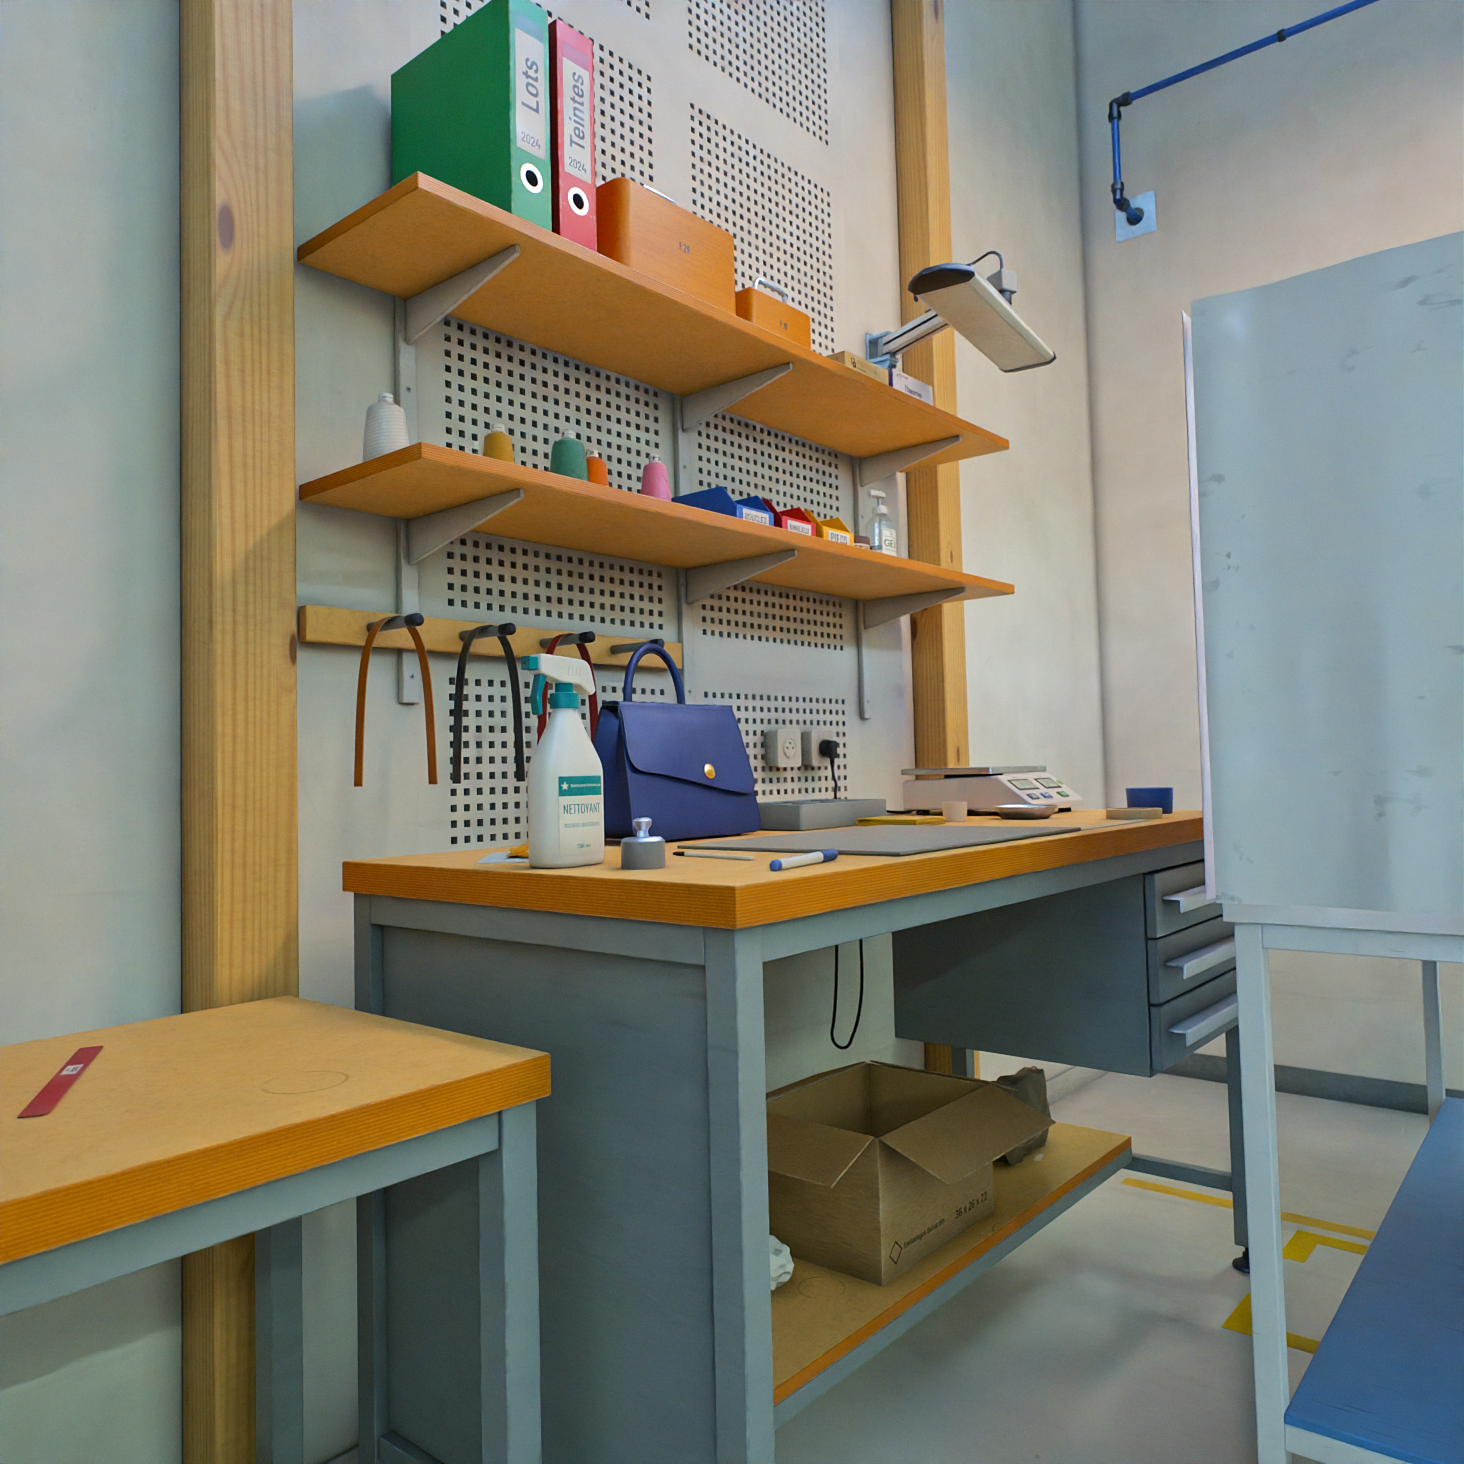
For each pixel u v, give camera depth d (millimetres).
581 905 1166
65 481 1348
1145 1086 3443
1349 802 1271
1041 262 3536
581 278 1650
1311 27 3218
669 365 2013
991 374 3233
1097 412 3763
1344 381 1285
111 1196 771
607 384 2050
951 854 1337
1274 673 1327
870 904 1225
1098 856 1667
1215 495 1363
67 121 1369
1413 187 3175
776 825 1933
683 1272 1101
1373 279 1267
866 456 2636
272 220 1465
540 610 1903
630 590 2070
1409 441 1241
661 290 1716
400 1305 1412
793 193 2526
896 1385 1816
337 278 1640
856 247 2716
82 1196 757
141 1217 785
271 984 1414
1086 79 3811
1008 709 3212
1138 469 3669
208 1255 1358
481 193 1548
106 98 1405
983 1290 2136
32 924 1298
